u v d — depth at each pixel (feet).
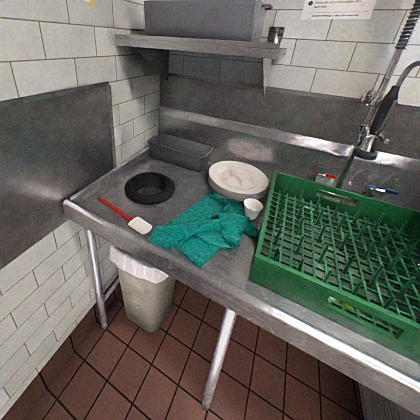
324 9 2.660
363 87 2.748
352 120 2.919
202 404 3.200
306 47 2.877
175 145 4.227
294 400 3.352
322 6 2.659
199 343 3.922
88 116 2.800
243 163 3.677
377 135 2.278
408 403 1.429
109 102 3.064
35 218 2.482
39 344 3.005
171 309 4.390
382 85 2.426
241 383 3.489
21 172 2.216
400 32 2.244
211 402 3.289
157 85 4.051
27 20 1.939
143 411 3.175
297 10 2.787
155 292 3.370
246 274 2.133
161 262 2.169
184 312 4.354
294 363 3.742
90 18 2.487
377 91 2.476
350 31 2.624
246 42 2.131
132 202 2.967
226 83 3.524
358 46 2.637
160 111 4.228
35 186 2.388
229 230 2.499
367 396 2.922
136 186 3.387
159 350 3.805
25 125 2.140
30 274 2.603
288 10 2.830
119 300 4.488
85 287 3.605
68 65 2.388
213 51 2.306
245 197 2.960
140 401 3.261
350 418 3.217
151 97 3.971
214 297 1.976
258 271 1.989
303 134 3.259
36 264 2.644
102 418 3.098
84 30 2.457
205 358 3.741
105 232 2.472
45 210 2.573
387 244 2.661
